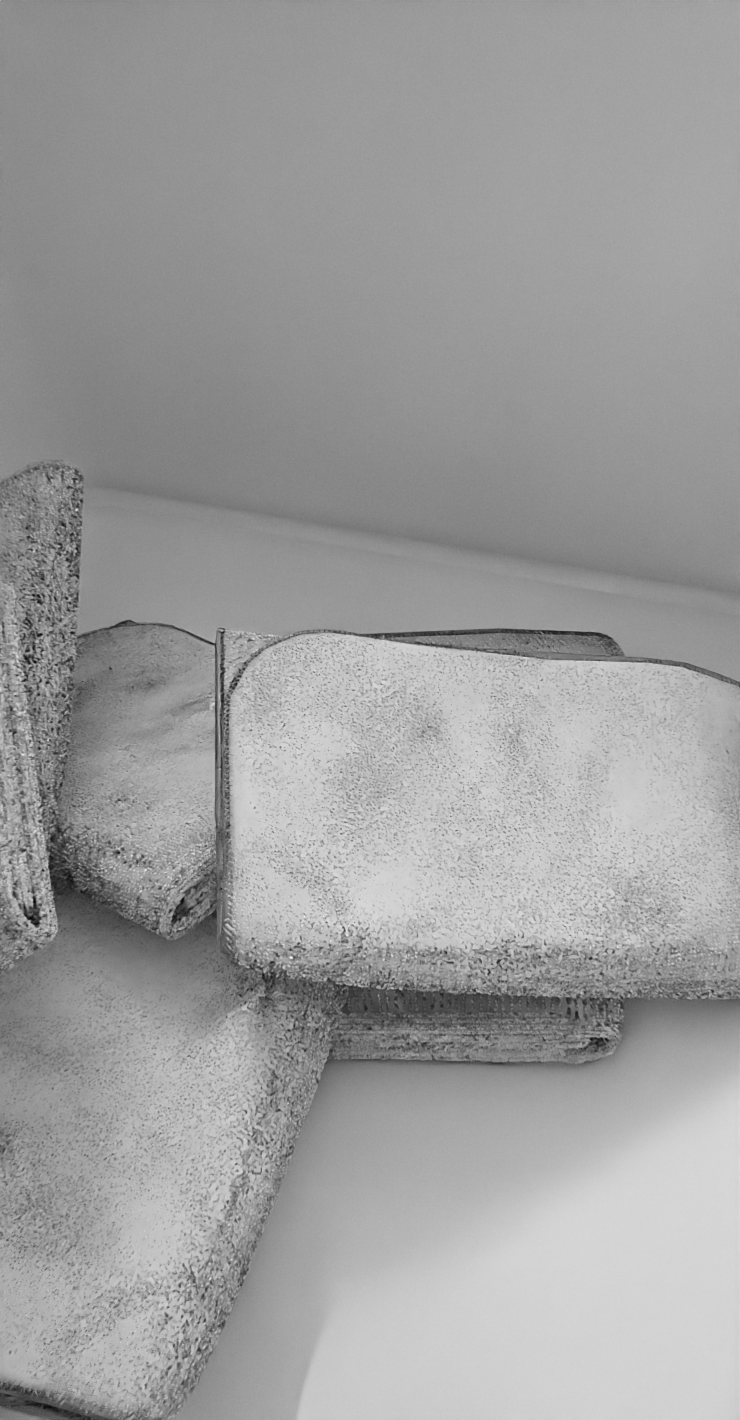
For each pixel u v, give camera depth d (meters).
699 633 0.684
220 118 0.622
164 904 0.525
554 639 0.667
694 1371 0.478
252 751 0.535
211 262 0.675
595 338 0.625
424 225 0.620
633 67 0.542
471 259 0.622
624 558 0.700
